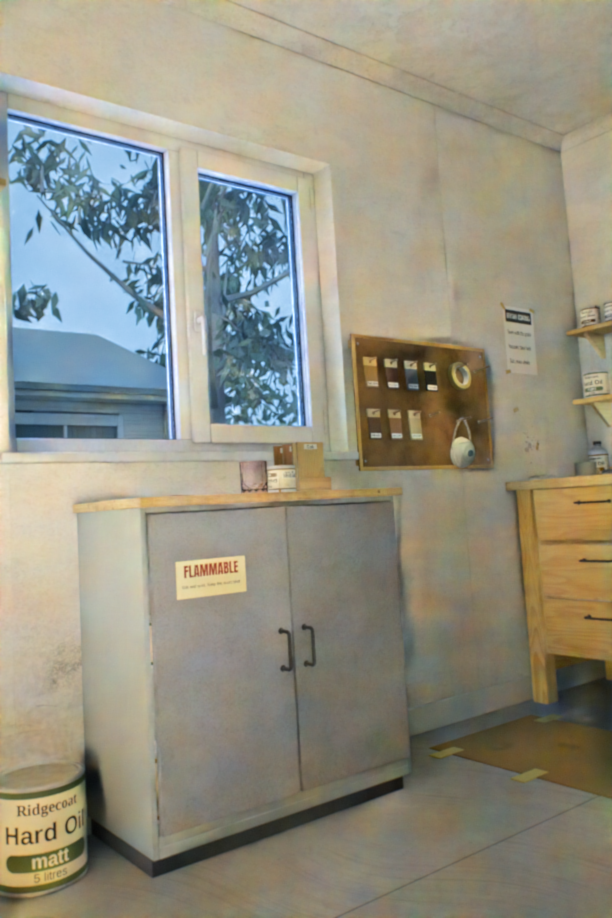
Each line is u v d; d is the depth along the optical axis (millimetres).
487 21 2869
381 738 2244
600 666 3592
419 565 2993
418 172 3232
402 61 3096
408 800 2241
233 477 2538
